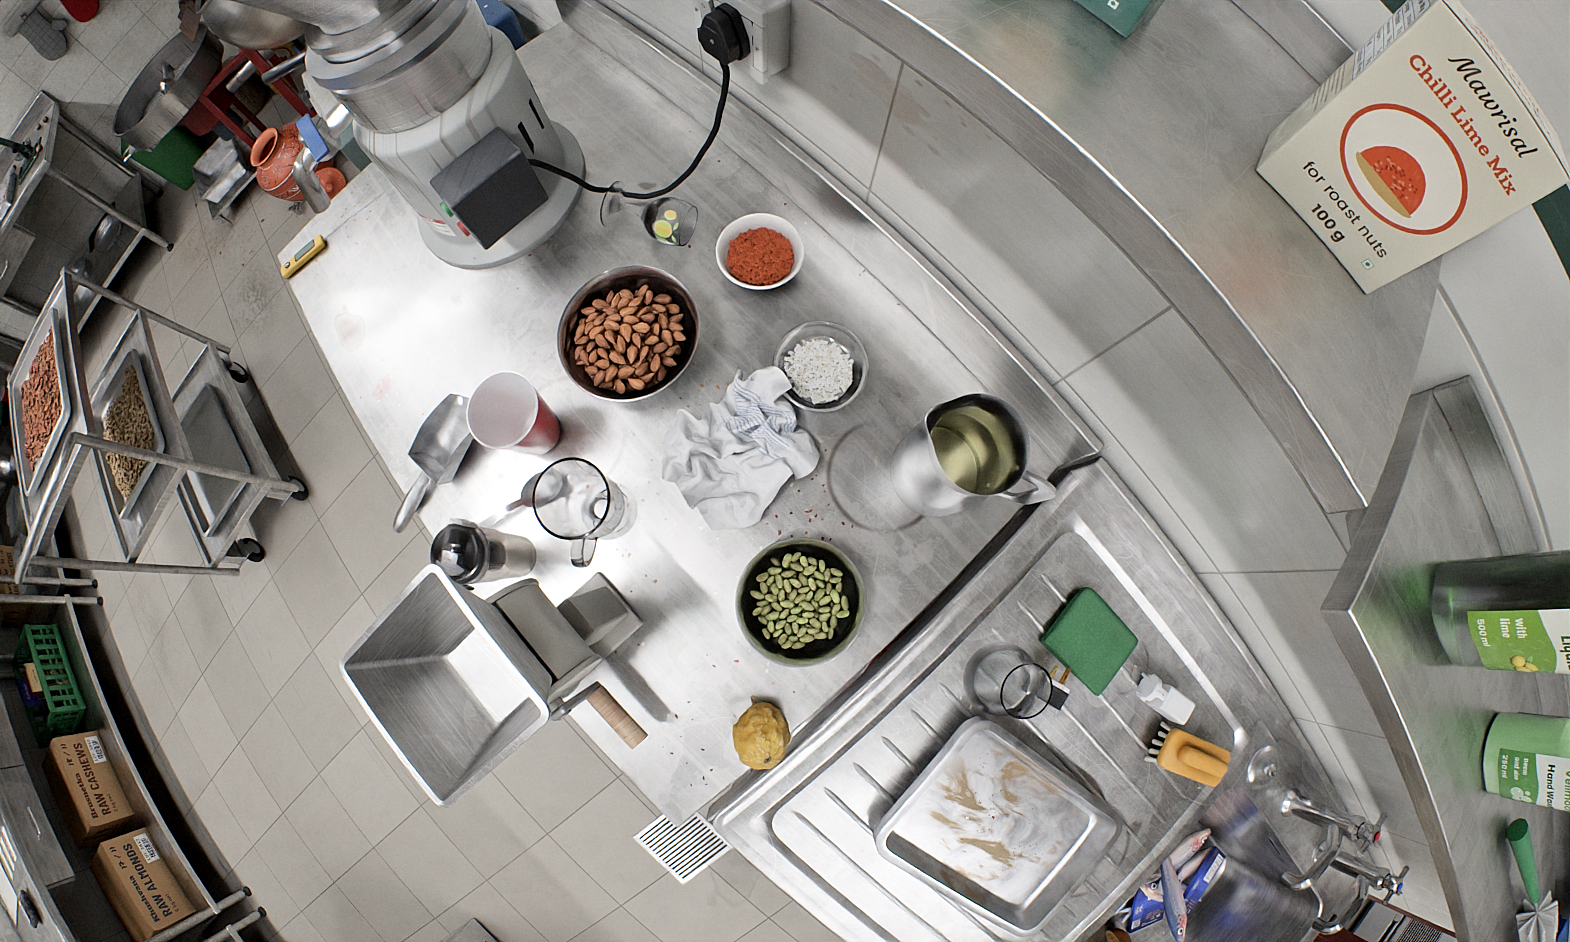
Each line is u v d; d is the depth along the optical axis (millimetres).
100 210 1478
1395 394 146
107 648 1378
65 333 724
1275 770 578
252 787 1343
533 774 1416
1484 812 165
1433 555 196
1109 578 655
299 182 466
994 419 566
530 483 668
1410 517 200
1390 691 184
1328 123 120
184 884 1046
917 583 664
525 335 706
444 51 425
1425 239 115
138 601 1427
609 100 773
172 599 1441
